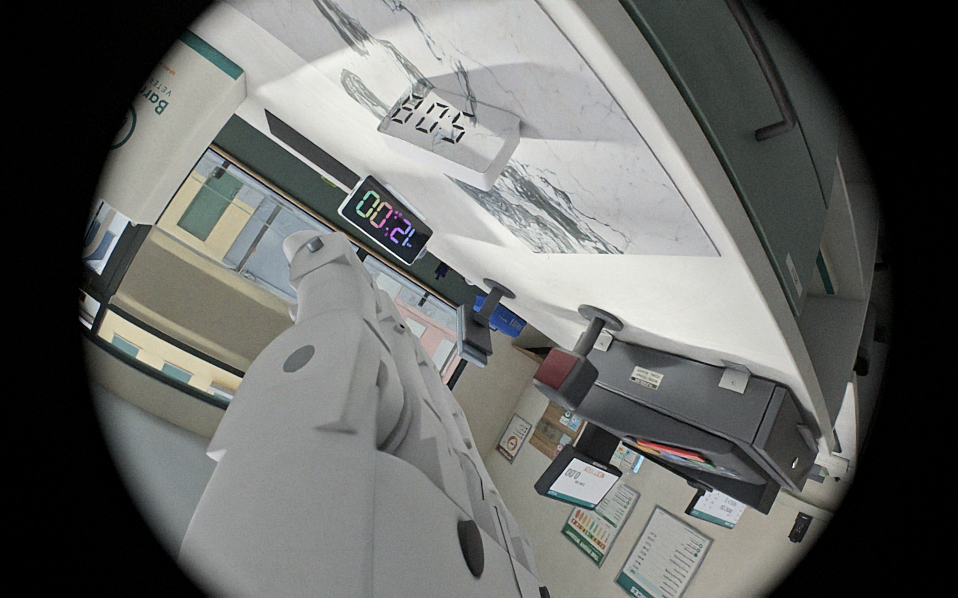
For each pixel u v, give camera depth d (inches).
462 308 35.08
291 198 100.90
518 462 135.02
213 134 20.51
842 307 30.65
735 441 18.76
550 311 33.06
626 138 9.44
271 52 14.71
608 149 10.22
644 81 8.03
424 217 26.47
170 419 91.73
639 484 97.49
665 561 81.04
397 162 19.70
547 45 7.98
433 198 22.02
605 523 98.08
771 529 68.07
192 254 89.27
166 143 16.53
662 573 79.86
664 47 8.12
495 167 11.03
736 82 10.01
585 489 30.48
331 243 2.68
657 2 7.85
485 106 11.15
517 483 129.93
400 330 3.04
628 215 12.73
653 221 12.23
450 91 11.49
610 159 10.57
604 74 8.02
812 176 14.26
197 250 89.44
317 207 107.05
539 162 12.67
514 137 11.21
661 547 83.68
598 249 16.44
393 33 10.09
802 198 13.70
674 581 76.77
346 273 2.36
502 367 147.60
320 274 2.32
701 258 12.73
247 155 95.35
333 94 15.87
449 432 3.02
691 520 82.37
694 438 20.98
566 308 29.14
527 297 32.78
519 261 24.42
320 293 2.12
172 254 86.70
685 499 86.26
